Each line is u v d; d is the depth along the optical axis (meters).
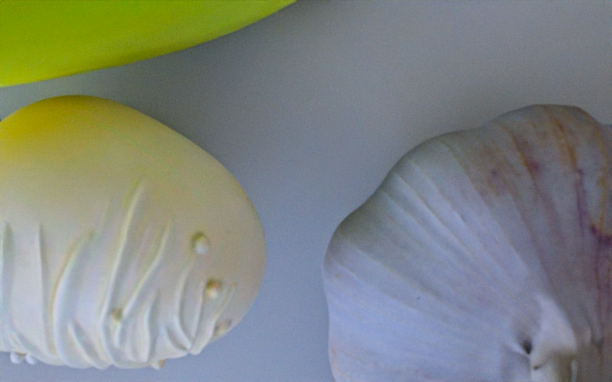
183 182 0.111
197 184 0.112
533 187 0.106
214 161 0.120
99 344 0.110
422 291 0.105
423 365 0.105
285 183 0.148
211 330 0.110
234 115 0.149
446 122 0.146
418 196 0.111
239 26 0.126
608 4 0.145
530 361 0.100
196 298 0.107
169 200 0.109
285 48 0.149
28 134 0.115
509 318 0.101
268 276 0.147
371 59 0.148
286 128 0.148
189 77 0.150
